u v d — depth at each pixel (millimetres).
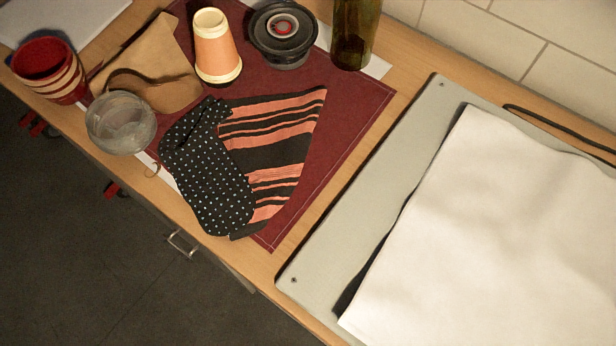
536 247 554
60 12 775
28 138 1711
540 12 589
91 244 1525
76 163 1662
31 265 1495
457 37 713
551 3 570
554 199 584
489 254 552
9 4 785
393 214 595
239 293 1447
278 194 602
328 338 545
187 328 1402
